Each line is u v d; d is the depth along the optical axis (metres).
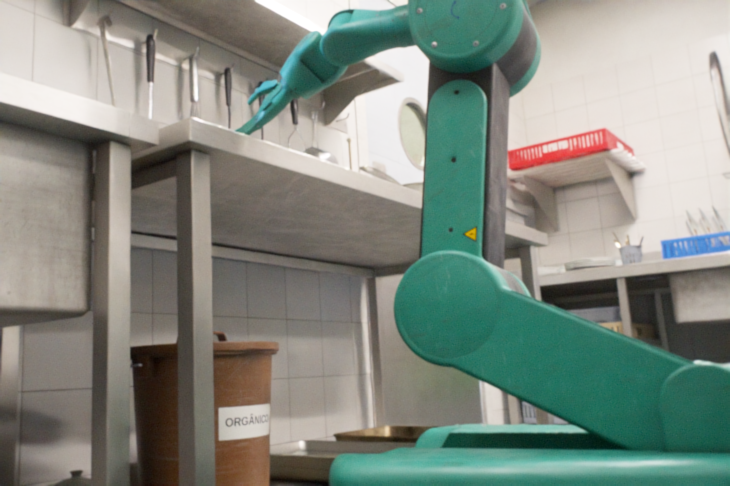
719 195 3.522
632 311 3.713
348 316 2.532
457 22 0.996
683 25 3.725
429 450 0.882
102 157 1.084
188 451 1.056
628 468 0.708
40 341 1.601
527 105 4.226
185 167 1.141
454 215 0.990
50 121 0.992
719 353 3.439
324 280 2.456
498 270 0.972
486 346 0.908
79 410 1.649
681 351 3.545
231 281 2.102
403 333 0.963
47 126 1.010
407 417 2.726
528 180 3.783
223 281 2.077
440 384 2.961
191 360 1.077
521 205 3.977
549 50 4.180
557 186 4.016
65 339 1.650
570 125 4.045
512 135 4.037
